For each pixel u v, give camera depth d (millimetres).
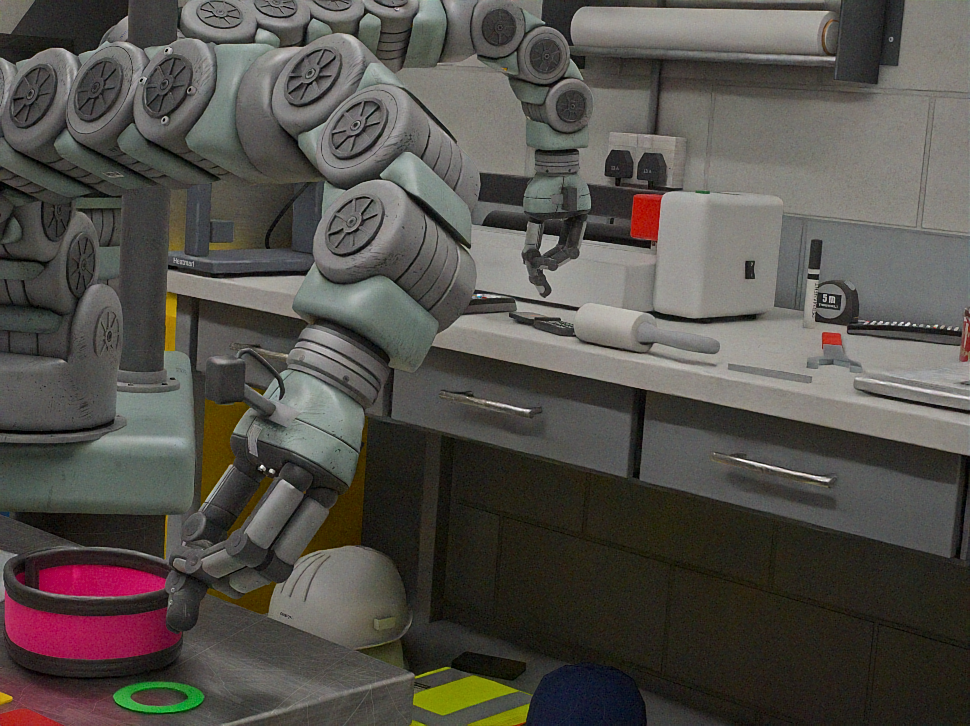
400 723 1087
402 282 1049
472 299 2497
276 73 1176
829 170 2815
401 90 1095
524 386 2364
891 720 2804
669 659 3102
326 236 1059
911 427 1907
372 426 3588
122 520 1883
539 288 2352
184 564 1031
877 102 2748
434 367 2479
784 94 2863
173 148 1240
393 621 2922
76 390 1648
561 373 2318
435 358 2476
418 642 3257
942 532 1952
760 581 2958
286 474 1011
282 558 1021
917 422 1901
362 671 1086
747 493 2127
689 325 2546
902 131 2722
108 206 2060
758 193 2910
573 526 3235
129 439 1669
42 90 1322
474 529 3409
